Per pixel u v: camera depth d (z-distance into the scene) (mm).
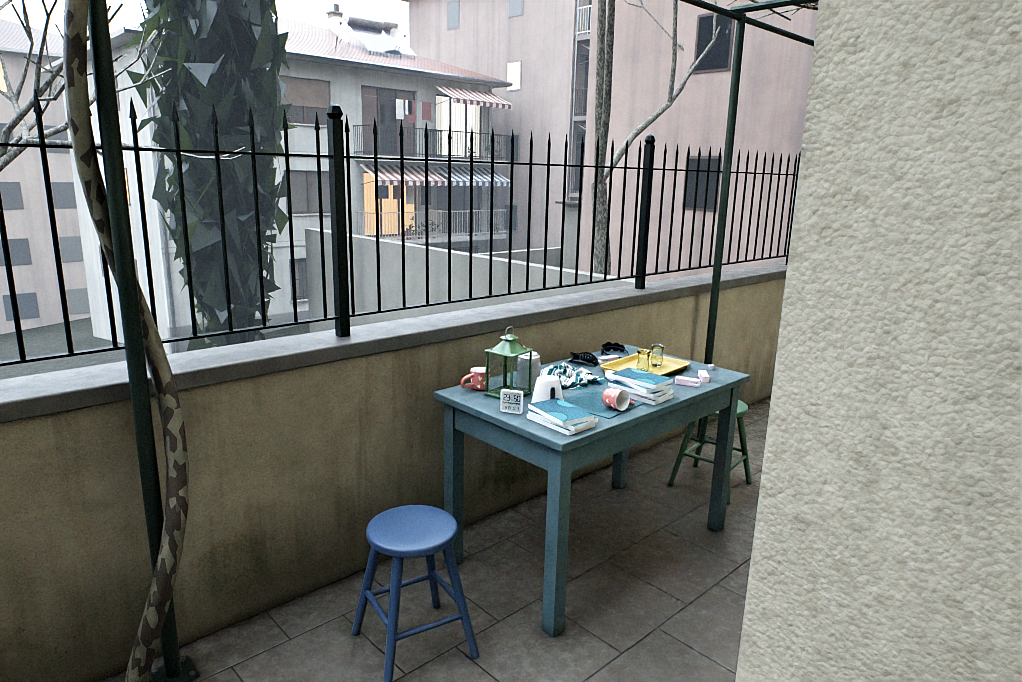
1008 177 255
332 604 2482
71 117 1652
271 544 2396
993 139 256
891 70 278
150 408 1898
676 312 3917
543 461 2248
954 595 290
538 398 2435
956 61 261
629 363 3037
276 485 2364
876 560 312
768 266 4908
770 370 4938
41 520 1881
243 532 2312
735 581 2691
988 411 271
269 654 2217
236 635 2302
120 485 2008
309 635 2313
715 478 3031
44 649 1949
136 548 2075
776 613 355
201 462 2165
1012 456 267
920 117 273
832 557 328
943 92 266
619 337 3582
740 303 4426
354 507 2613
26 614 1900
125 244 1768
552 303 3285
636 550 2897
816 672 343
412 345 2630
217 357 2211
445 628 2369
